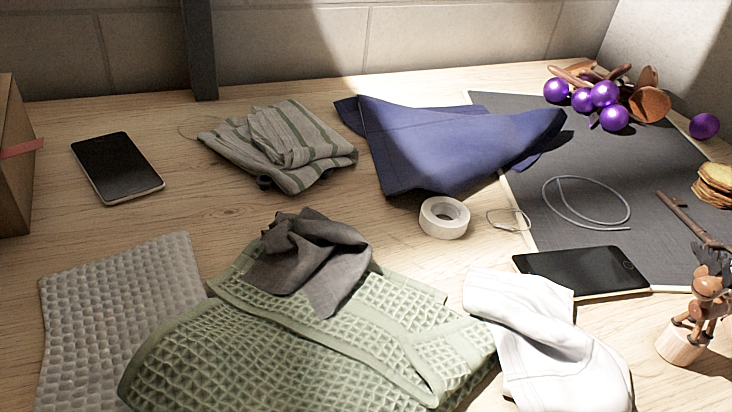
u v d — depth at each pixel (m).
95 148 0.610
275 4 0.753
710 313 0.419
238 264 0.490
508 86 0.899
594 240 0.581
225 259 0.503
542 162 0.702
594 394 0.396
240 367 0.368
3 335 0.411
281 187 0.589
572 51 1.054
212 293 0.468
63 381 0.378
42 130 0.641
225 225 0.541
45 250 0.486
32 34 0.655
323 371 0.392
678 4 0.907
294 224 0.516
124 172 0.580
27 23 0.645
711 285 0.395
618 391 0.390
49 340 0.404
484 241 0.566
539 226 0.590
